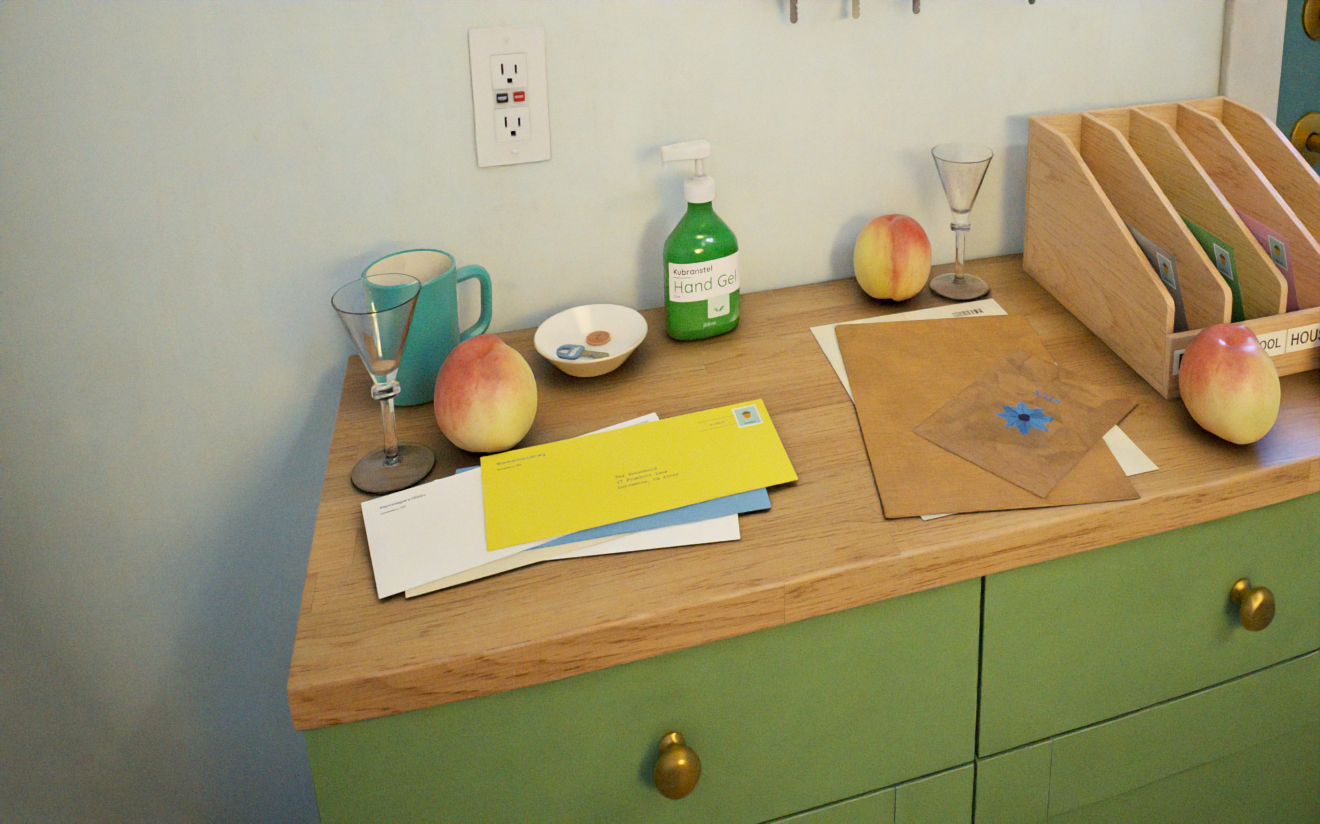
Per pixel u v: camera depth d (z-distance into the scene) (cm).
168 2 95.5
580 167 109.7
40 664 103.4
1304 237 104.2
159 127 97.3
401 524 80.2
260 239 102.0
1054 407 94.8
